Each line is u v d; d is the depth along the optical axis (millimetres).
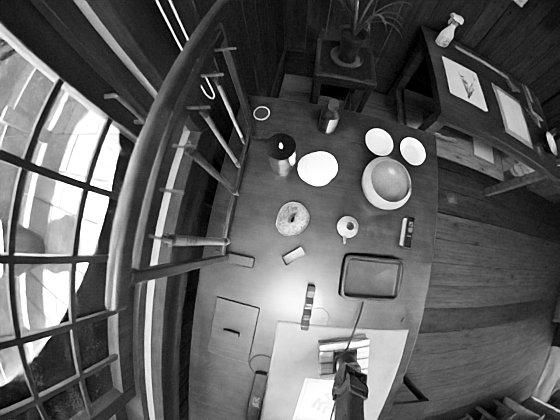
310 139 656
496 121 710
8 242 105
